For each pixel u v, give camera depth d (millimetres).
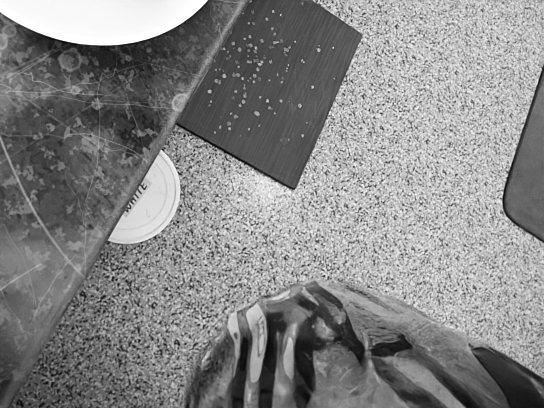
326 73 1312
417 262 1348
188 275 1135
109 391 1046
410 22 1443
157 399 1077
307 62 1297
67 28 220
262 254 1201
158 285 1109
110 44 225
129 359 1068
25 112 223
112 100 237
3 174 217
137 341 1078
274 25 1278
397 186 1357
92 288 1061
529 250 1488
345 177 1306
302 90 1281
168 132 246
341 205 1291
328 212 1276
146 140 240
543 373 1449
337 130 1315
